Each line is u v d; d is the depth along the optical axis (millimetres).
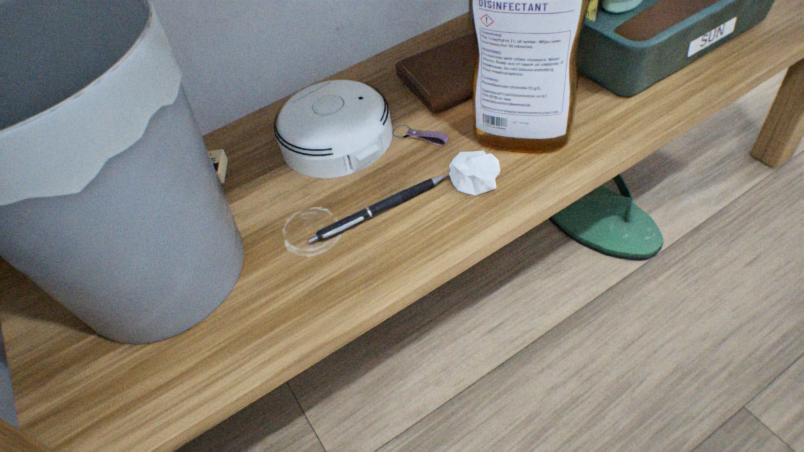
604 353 616
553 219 735
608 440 556
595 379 598
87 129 297
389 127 560
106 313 405
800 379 570
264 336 439
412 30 711
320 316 445
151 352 442
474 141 554
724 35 582
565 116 498
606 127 544
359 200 522
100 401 420
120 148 318
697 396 573
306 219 514
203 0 550
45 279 370
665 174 773
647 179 771
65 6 397
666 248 694
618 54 533
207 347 439
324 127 533
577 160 520
